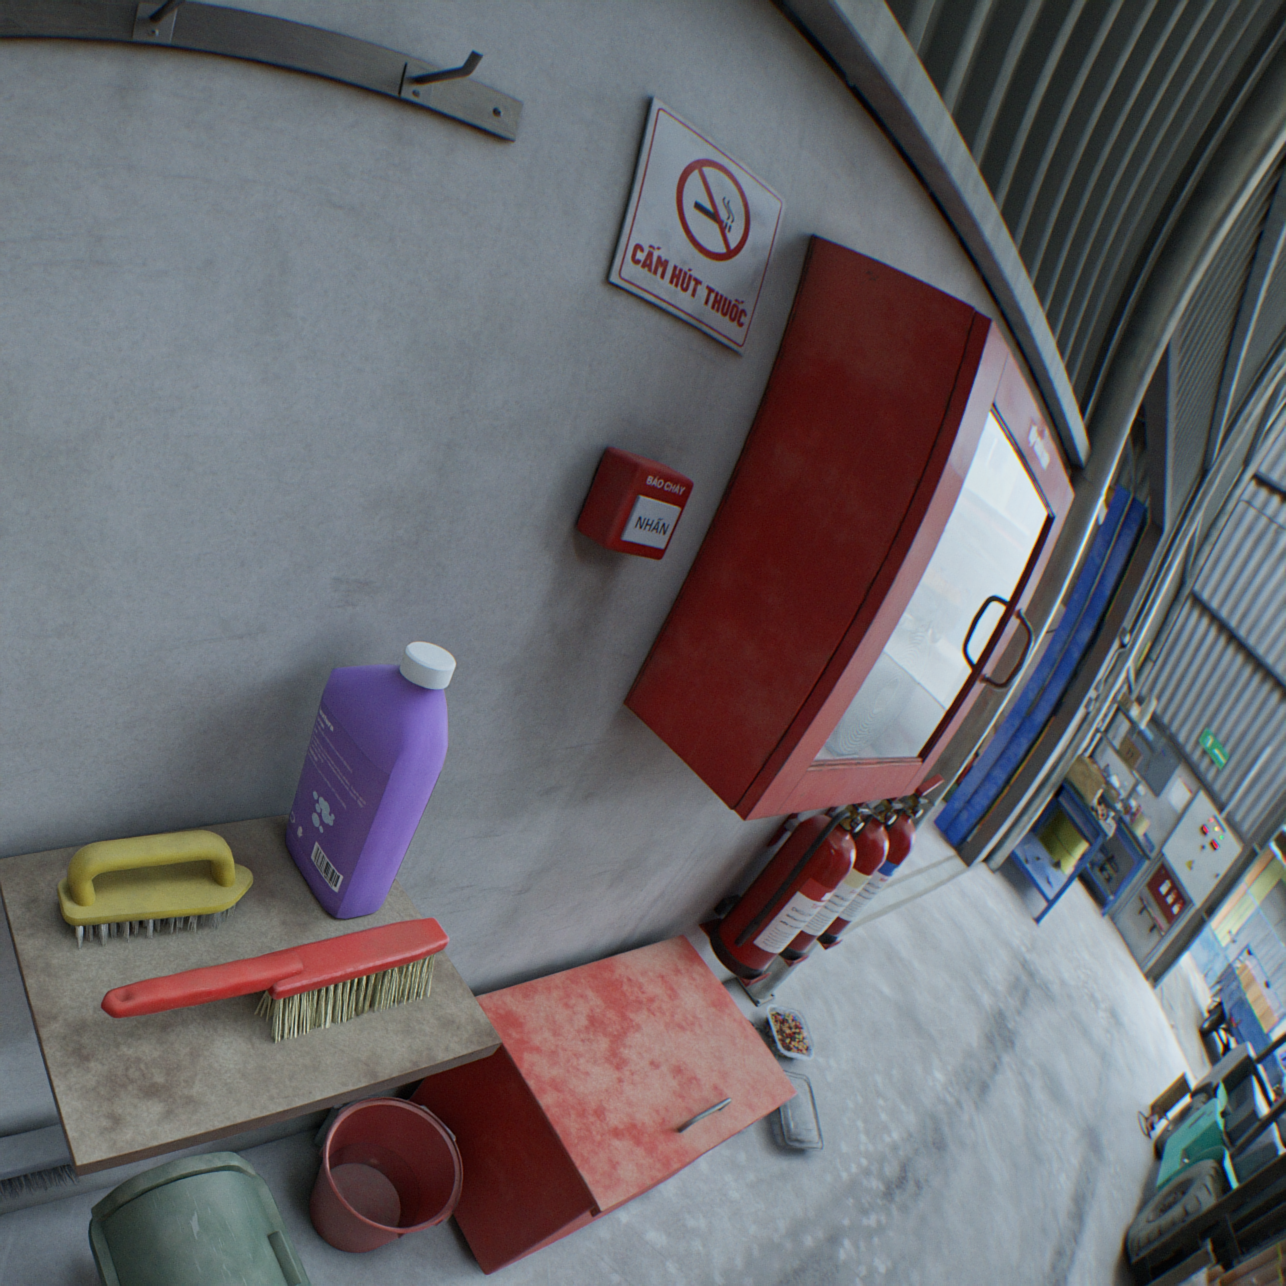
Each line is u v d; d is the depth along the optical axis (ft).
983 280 0.941
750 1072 3.877
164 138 0.829
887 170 0.646
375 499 1.629
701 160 0.839
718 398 1.539
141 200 0.934
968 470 1.074
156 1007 1.627
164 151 0.854
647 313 1.293
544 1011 3.970
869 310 0.990
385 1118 4.396
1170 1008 9.597
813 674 1.769
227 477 1.483
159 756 2.076
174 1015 1.885
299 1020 1.892
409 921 1.922
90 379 1.217
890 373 1.062
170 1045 1.828
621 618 2.198
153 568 1.613
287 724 2.140
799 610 1.743
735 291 1.205
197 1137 1.701
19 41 0.570
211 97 0.763
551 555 1.911
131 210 0.948
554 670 2.307
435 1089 4.543
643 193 0.965
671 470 1.626
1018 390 0.794
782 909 4.041
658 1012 4.081
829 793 2.293
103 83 0.697
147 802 2.199
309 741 2.223
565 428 1.568
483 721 2.401
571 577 1.998
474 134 0.869
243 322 1.198
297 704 2.091
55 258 0.993
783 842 4.307
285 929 2.113
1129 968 9.810
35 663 1.709
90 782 2.064
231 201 0.971
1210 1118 3.802
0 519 1.397
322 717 1.932
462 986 2.065
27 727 1.846
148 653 1.797
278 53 0.673
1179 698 6.774
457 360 1.363
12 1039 2.923
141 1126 1.683
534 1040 3.833
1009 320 1.018
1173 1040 8.477
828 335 1.185
